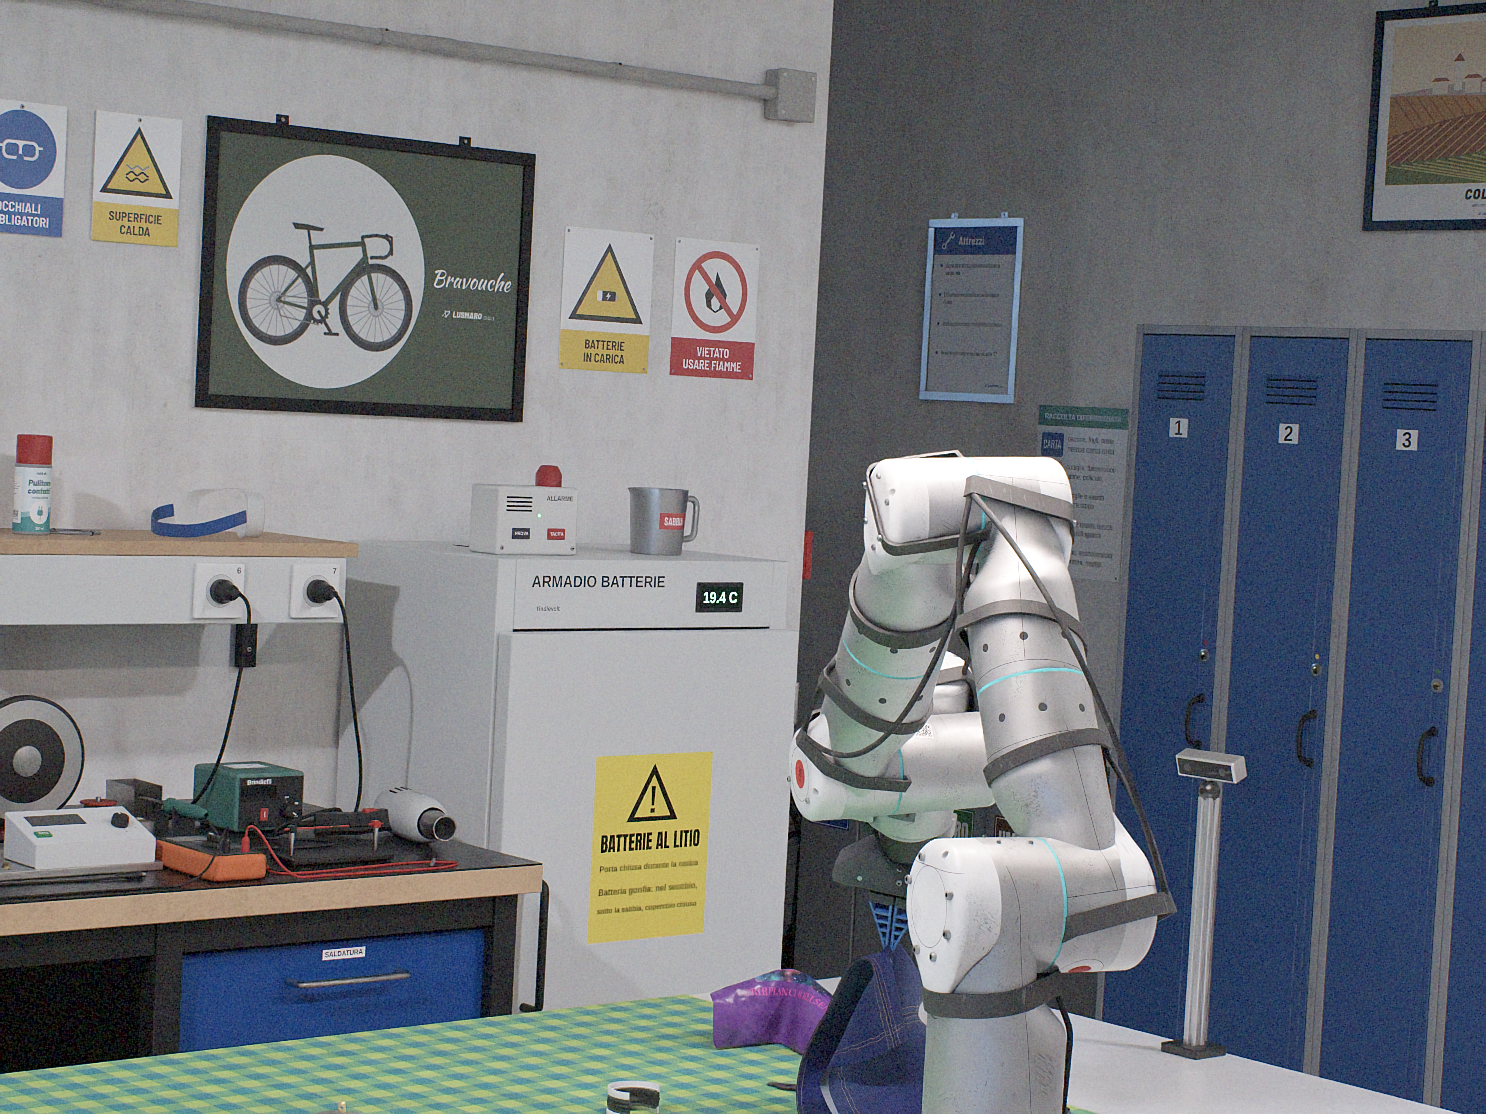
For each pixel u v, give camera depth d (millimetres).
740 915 4934
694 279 5399
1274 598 6170
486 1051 3588
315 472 4912
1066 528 2792
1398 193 6533
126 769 4725
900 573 2824
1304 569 6111
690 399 5417
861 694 2944
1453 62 6425
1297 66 6760
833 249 7952
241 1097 3293
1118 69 7176
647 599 4809
